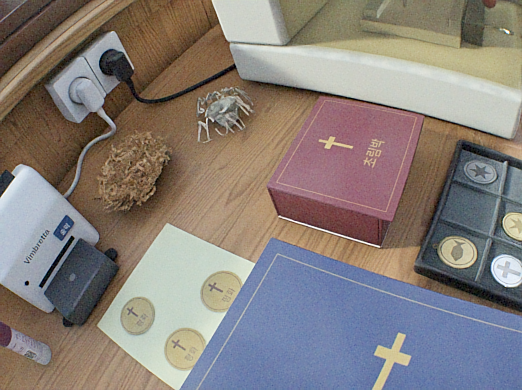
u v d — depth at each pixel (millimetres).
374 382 159
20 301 345
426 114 354
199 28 631
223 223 348
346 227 289
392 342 170
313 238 314
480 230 267
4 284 265
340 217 281
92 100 417
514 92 269
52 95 413
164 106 503
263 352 185
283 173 302
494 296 223
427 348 162
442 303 175
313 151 309
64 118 456
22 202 288
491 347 149
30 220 289
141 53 541
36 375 277
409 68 323
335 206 271
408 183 323
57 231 313
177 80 542
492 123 307
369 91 375
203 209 365
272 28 373
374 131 306
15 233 278
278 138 402
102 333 299
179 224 360
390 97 364
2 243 268
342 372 167
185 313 295
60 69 412
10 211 279
